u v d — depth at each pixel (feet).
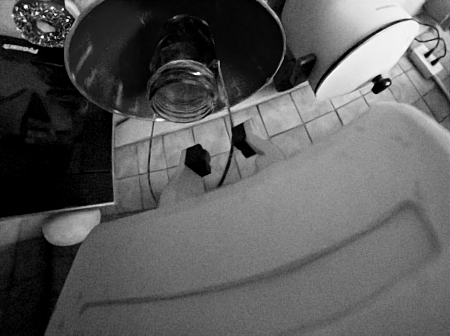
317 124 1.616
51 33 0.598
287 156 1.485
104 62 0.685
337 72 0.849
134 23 0.866
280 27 0.667
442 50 1.901
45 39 0.584
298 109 1.719
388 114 0.205
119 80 0.790
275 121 1.674
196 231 0.173
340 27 0.817
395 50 0.821
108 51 0.708
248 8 0.874
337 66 0.811
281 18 1.267
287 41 1.284
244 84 1.102
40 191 0.372
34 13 0.467
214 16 1.095
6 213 0.272
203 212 0.195
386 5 0.783
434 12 1.856
